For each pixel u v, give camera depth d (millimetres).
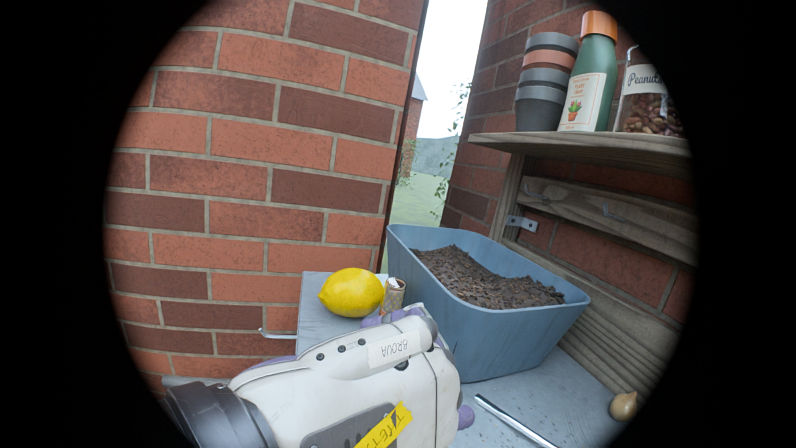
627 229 332
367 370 106
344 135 497
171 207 439
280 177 486
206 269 492
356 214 552
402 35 471
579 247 448
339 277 369
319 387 93
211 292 508
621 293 368
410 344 117
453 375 124
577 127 338
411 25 469
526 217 576
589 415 269
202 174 441
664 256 313
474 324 255
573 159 414
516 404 280
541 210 486
